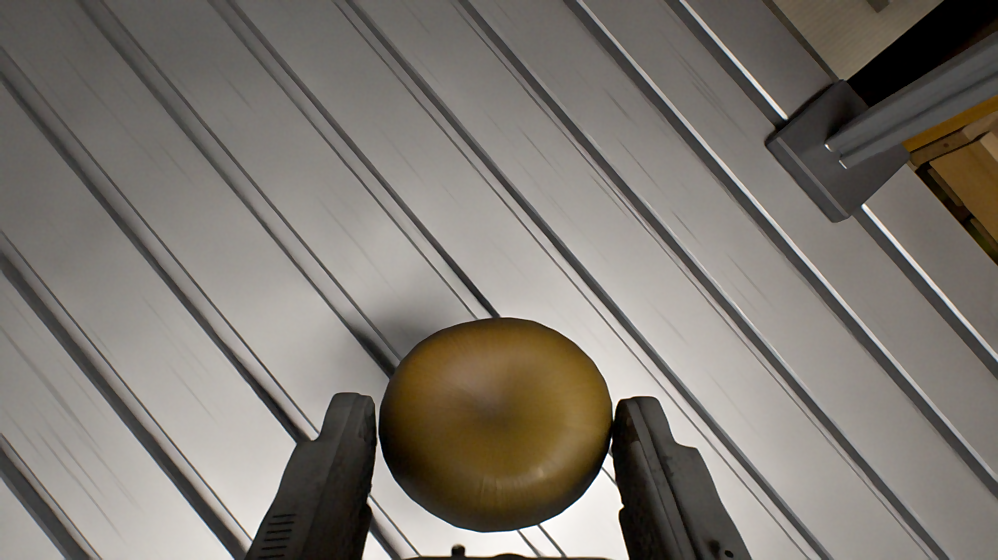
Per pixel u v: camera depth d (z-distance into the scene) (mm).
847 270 333
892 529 311
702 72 341
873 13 478
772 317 322
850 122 324
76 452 264
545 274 308
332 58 311
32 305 272
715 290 324
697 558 119
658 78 336
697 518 127
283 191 296
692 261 323
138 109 293
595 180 320
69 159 287
